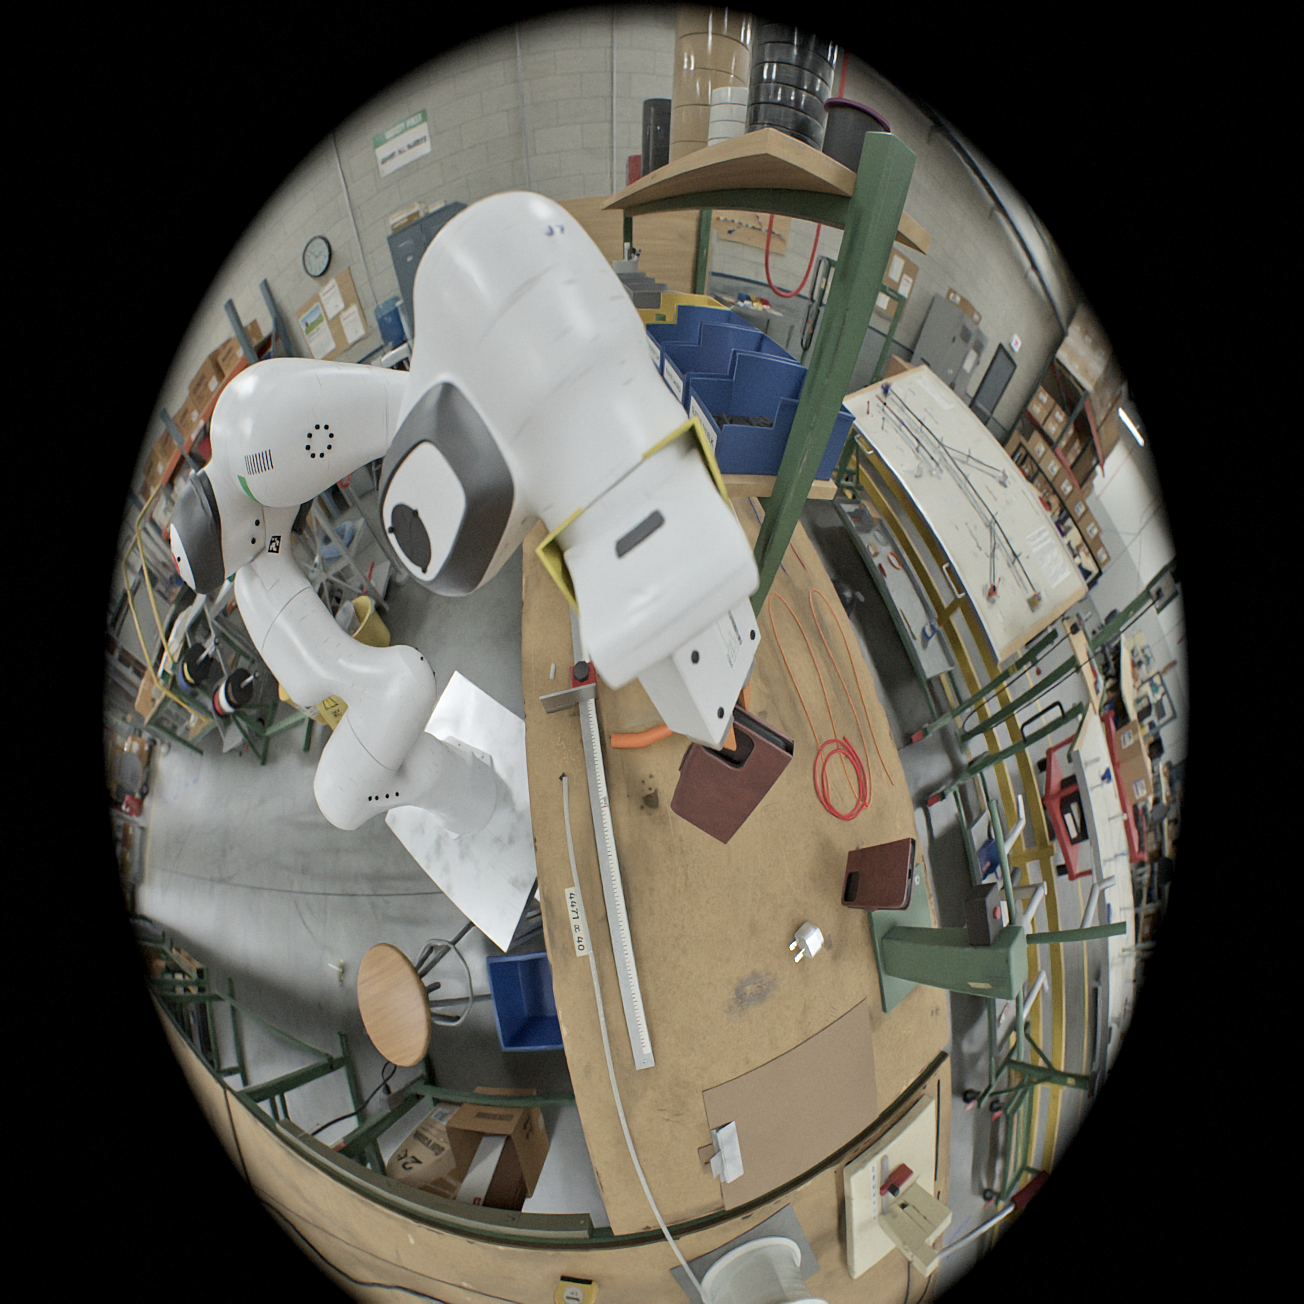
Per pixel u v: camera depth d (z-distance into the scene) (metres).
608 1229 0.246
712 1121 0.303
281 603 0.204
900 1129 0.230
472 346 0.078
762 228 1.523
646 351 0.103
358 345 1.406
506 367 0.083
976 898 0.212
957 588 1.422
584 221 0.519
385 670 0.322
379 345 1.536
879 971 0.367
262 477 0.094
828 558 1.889
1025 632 0.705
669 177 0.149
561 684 0.542
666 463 0.113
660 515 0.105
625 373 0.096
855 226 0.080
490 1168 0.576
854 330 0.134
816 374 0.177
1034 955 0.725
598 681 0.545
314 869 1.075
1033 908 0.172
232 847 0.960
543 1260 0.176
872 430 1.258
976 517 0.888
